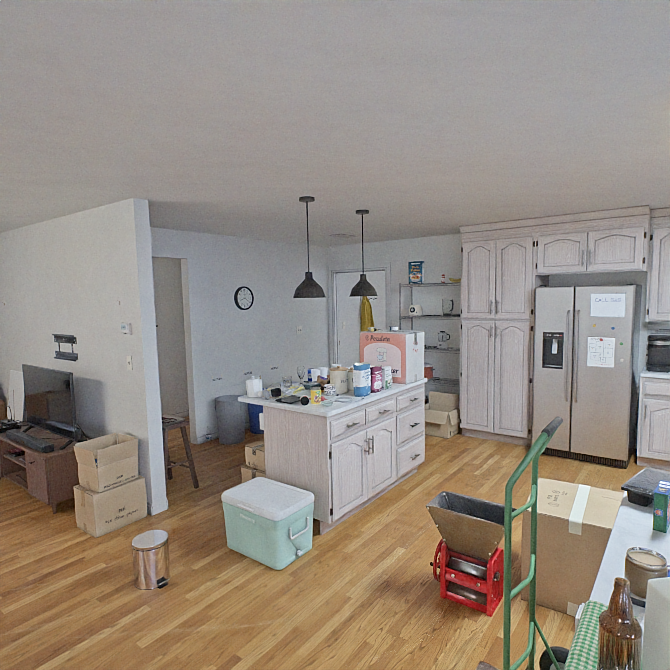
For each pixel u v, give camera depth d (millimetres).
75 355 4238
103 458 3368
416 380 4186
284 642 2305
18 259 4815
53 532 3452
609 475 4283
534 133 2222
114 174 2788
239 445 5372
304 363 6907
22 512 3791
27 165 2570
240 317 5881
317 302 7083
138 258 3493
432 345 6291
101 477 3369
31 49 1390
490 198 3745
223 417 5367
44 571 2958
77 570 2960
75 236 4029
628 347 4229
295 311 6697
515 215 4614
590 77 1651
